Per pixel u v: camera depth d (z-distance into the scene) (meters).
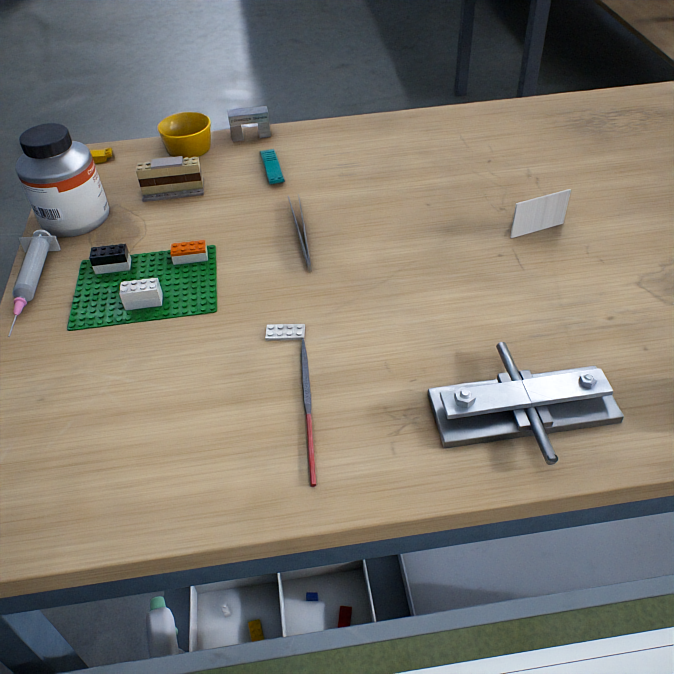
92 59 2.970
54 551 0.426
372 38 3.003
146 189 0.704
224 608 0.908
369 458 0.466
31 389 0.524
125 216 0.687
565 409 0.479
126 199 0.709
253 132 0.800
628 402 0.491
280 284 0.601
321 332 0.556
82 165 0.632
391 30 3.059
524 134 0.770
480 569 0.942
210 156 0.765
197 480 0.459
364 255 0.625
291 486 0.452
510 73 2.694
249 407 0.502
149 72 2.847
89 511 0.445
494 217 0.659
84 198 0.647
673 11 2.560
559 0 3.234
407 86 2.650
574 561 0.944
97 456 0.477
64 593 0.445
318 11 3.265
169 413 0.502
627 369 0.513
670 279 0.584
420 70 2.749
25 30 3.251
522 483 0.447
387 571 0.950
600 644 0.372
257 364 0.533
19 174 0.626
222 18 3.253
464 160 0.736
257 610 0.914
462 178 0.711
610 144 0.747
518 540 0.970
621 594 0.391
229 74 2.799
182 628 0.905
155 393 0.516
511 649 0.372
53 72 2.889
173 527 0.434
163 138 0.750
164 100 2.654
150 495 0.452
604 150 0.738
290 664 0.372
